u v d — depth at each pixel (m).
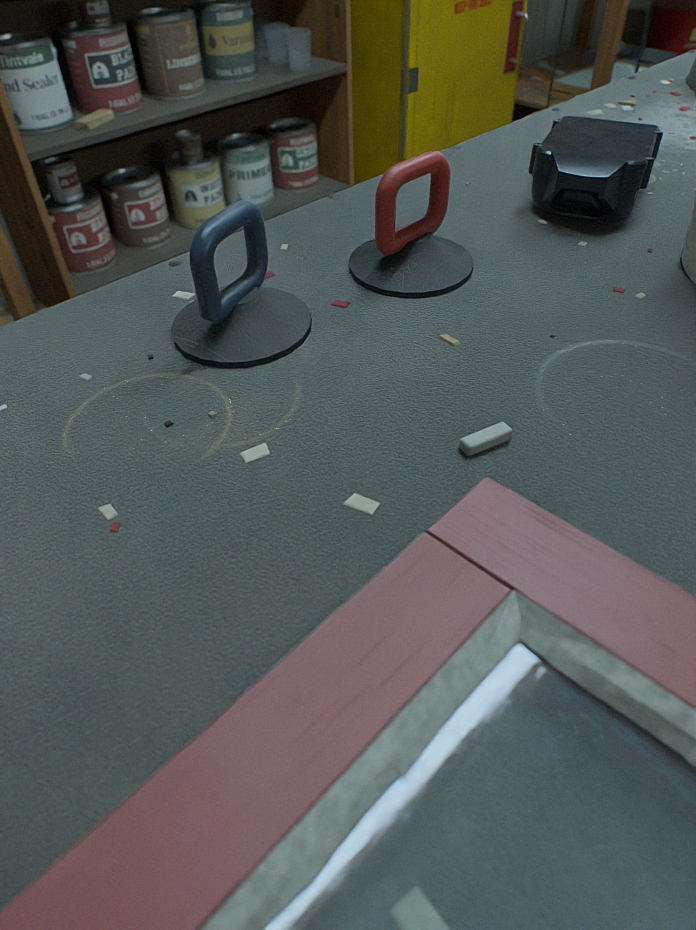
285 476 0.293
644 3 3.686
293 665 0.189
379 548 0.263
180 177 2.021
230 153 2.114
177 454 0.305
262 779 0.167
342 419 0.320
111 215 2.158
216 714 0.216
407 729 0.179
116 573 0.257
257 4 2.141
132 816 0.161
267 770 0.168
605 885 0.179
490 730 0.210
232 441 0.311
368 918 0.175
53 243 1.742
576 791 0.196
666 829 0.188
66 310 0.398
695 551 0.258
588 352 0.355
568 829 0.189
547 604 0.202
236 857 0.154
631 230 0.456
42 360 0.361
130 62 1.750
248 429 0.316
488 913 0.175
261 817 0.161
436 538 0.223
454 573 0.211
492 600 0.203
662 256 0.429
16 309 1.442
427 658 0.190
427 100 2.201
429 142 2.309
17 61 1.572
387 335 0.371
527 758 0.203
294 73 2.035
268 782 0.166
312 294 0.405
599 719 0.194
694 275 0.400
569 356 0.353
